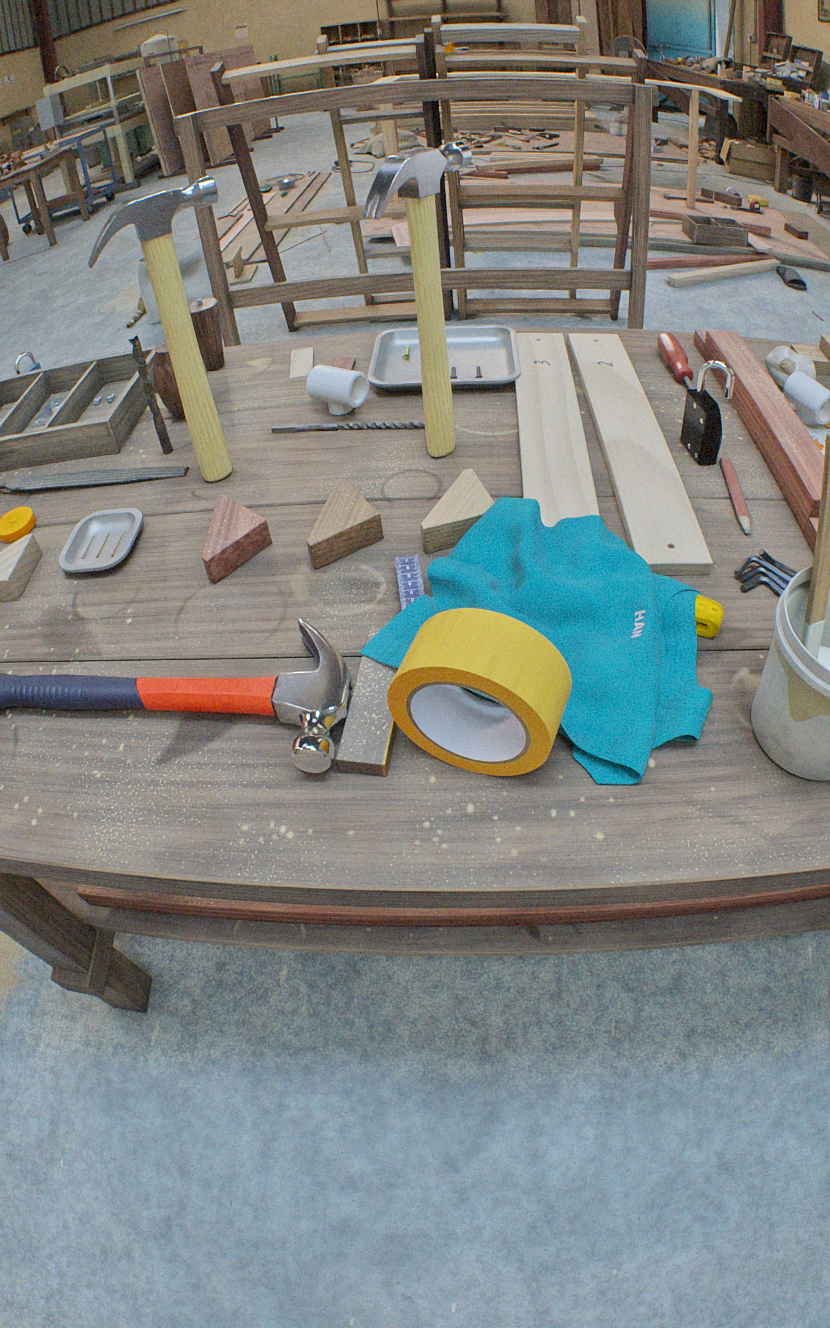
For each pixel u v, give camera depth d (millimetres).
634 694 537
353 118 1874
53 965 939
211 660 614
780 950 1105
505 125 5513
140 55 8206
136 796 531
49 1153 925
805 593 490
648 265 2990
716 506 700
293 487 762
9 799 533
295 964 1173
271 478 777
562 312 2607
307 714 533
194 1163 936
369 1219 875
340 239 3511
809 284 2966
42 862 497
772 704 485
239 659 613
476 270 2112
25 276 4066
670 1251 789
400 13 7941
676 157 4849
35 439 827
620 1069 1012
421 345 678
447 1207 884
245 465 798
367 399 871
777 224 3475
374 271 3111
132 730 572
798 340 2525
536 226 3292
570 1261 803
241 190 4729
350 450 798
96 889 973
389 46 1614
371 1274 809
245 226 3806
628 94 1623
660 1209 843
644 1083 991
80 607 672
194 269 2807
